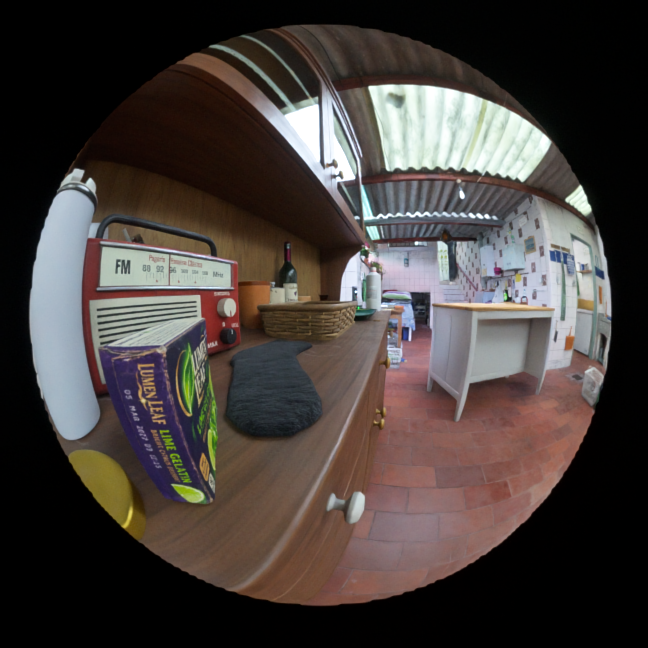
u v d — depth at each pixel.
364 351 0.298
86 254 0.085
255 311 0.516
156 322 0.171
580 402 0.503
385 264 5.755
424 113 0.992
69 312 0.056
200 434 0.068
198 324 0.101
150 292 0.164
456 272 6.108
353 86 0.755
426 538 0.382
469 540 0.241
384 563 0.302
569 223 1.038
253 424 0.108
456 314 1.326
